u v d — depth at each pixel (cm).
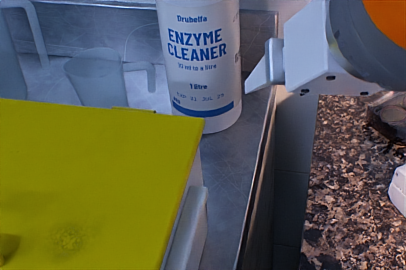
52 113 52.7
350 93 44.4
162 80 78.1
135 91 76.8
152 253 41.3
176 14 58.7
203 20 58.8
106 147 49.1
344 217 60.2
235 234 59.6
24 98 77.2
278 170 92.2
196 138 49.3
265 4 71.6
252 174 65.2
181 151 48.2
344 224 59.6
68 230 43.2
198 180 52.2
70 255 41.6
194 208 46.7
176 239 44.7
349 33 32.4
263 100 73.9
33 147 49.7
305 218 60.5
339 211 60.8
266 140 73.7
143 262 40.8
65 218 44.0
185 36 60.3
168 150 48.4
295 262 108.6
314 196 62.4
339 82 40.8
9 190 46.4
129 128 50.6
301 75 41.1
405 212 59.1
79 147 49.3
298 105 81.8
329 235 58.8
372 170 64.5
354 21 31.4
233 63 64.7
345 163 65.5
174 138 49.4
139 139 49.6
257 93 75.0
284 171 92.0
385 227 59.1
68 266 41.0
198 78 63.9
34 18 79.5
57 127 51.3
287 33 43.7
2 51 85.1
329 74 38.5
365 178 63.8
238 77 67.2
